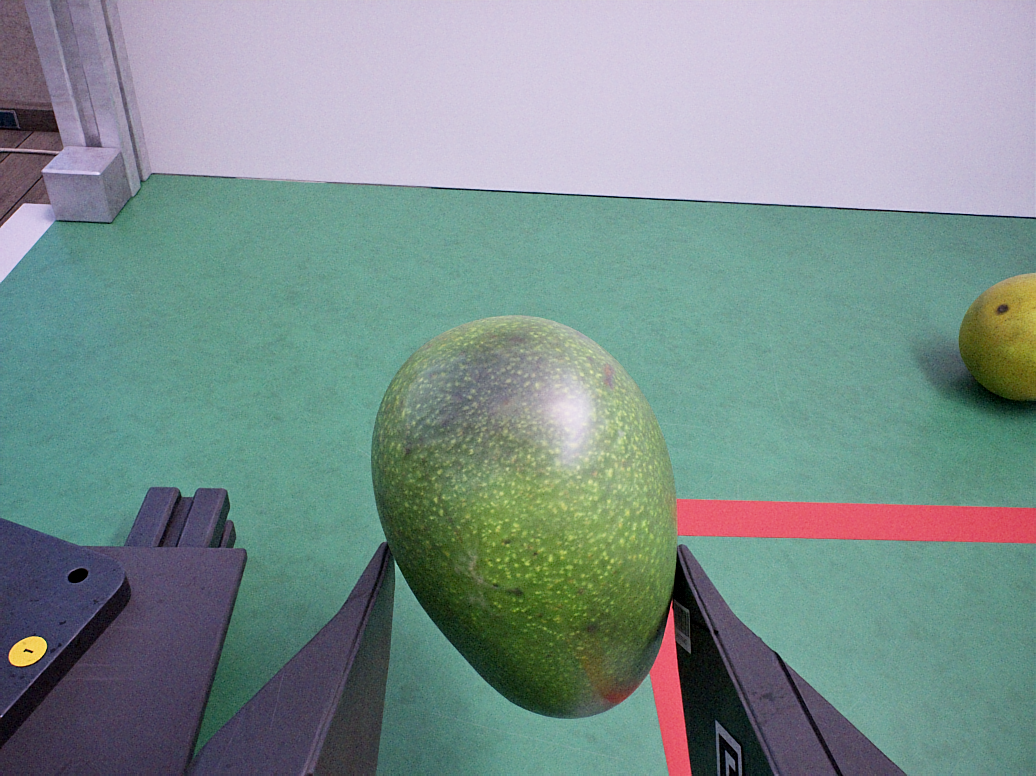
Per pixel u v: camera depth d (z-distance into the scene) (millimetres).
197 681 249
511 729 282
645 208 617
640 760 277
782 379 457
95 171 518
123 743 232
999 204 647
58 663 243
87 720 237
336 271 513
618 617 172
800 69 576
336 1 536
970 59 577
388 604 189
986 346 433
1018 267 585
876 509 380
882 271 566
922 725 295
